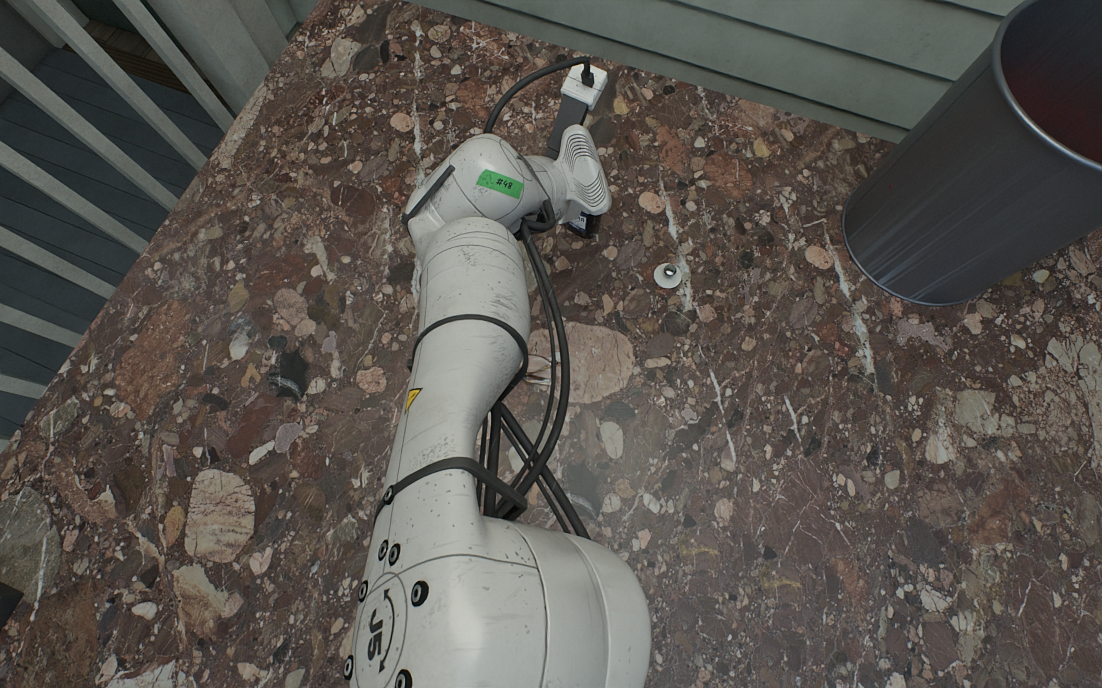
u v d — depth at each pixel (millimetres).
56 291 1615
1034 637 662
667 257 835
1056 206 568
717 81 1166
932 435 743
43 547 708
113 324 808
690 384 769
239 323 807
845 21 945
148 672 660
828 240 841
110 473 738
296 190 881
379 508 229
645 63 1196
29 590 691
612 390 768
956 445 738
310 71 961
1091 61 642
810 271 825
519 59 965
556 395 766
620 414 757
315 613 679
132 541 709
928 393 762
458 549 182
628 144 903
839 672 653
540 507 718
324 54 973
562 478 729
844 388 765
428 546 187
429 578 178
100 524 716
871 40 955
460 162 376
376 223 859
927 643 662
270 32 1442
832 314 802
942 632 665
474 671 161
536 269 416
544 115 924
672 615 674
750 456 736
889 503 715
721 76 1153
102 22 1960
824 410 755
